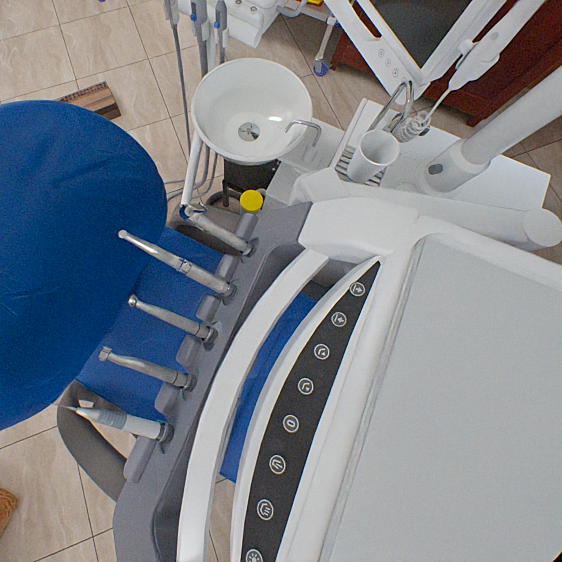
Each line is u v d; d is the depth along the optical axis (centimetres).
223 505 113.0
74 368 66.6
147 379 80.1
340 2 54.1
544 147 152.5
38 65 163.5
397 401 26.0
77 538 110.2
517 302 28.2
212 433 31.5
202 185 146.0
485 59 37.4
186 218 40.7
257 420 27.6
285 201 69.8
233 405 32.5
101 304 67.5
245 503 25.4
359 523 23.8
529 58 118.0
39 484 114.4
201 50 65.4
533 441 25.3
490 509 24.1
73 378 67.7
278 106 69.7
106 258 64.1
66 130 50.3
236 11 59.2
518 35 113.4
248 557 23.9
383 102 158.8
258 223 47.5
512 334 27.5
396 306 28.3
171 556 30.6
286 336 79.0
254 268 41.7
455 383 26.4
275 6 61.2
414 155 60.4
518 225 48.2
